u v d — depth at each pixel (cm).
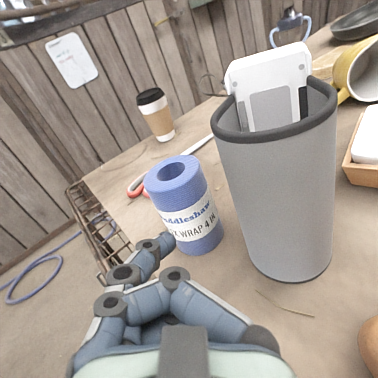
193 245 25.8
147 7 166.9
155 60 182.5
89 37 152.2
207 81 223.9
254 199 16.1
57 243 176.5
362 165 24.2
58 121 156.4
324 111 12.3
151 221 34.4
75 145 167.1
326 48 68.4
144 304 11.3
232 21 219.7
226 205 31.7
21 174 158.1
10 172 153.9
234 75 18.1
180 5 186.4
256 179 14.8
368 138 26.9
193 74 205.4
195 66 211.4
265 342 9.1
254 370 7.7
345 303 18.6
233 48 230.0
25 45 135.2
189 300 11.3
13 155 152.5
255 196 15.9
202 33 205.4
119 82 171.5
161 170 24.8
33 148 157.7
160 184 22.3
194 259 26.7
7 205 158.7
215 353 8.1
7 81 135.3
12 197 160.0
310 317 18.7
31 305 137.2
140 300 11.3
